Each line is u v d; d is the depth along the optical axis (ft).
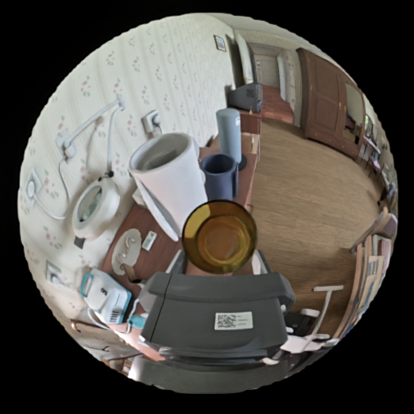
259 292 0.256
